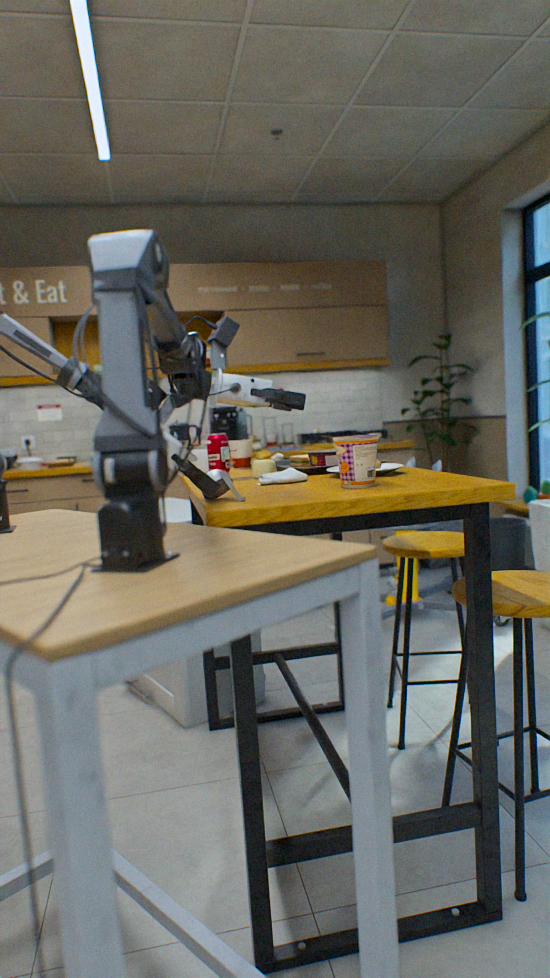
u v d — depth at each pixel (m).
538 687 2.496
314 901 1.473
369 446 1.321
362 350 4.444
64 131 3.211
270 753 2.139
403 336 4.753
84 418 4.360
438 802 1.811
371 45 2.640
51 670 0.528
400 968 1.281
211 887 1.540
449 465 4.917
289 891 1.509
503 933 1.349
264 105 3.084
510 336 4.061
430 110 3.252
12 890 1.413
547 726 2.193
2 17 2.307
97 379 1.180
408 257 4.705
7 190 3.929
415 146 3.684
